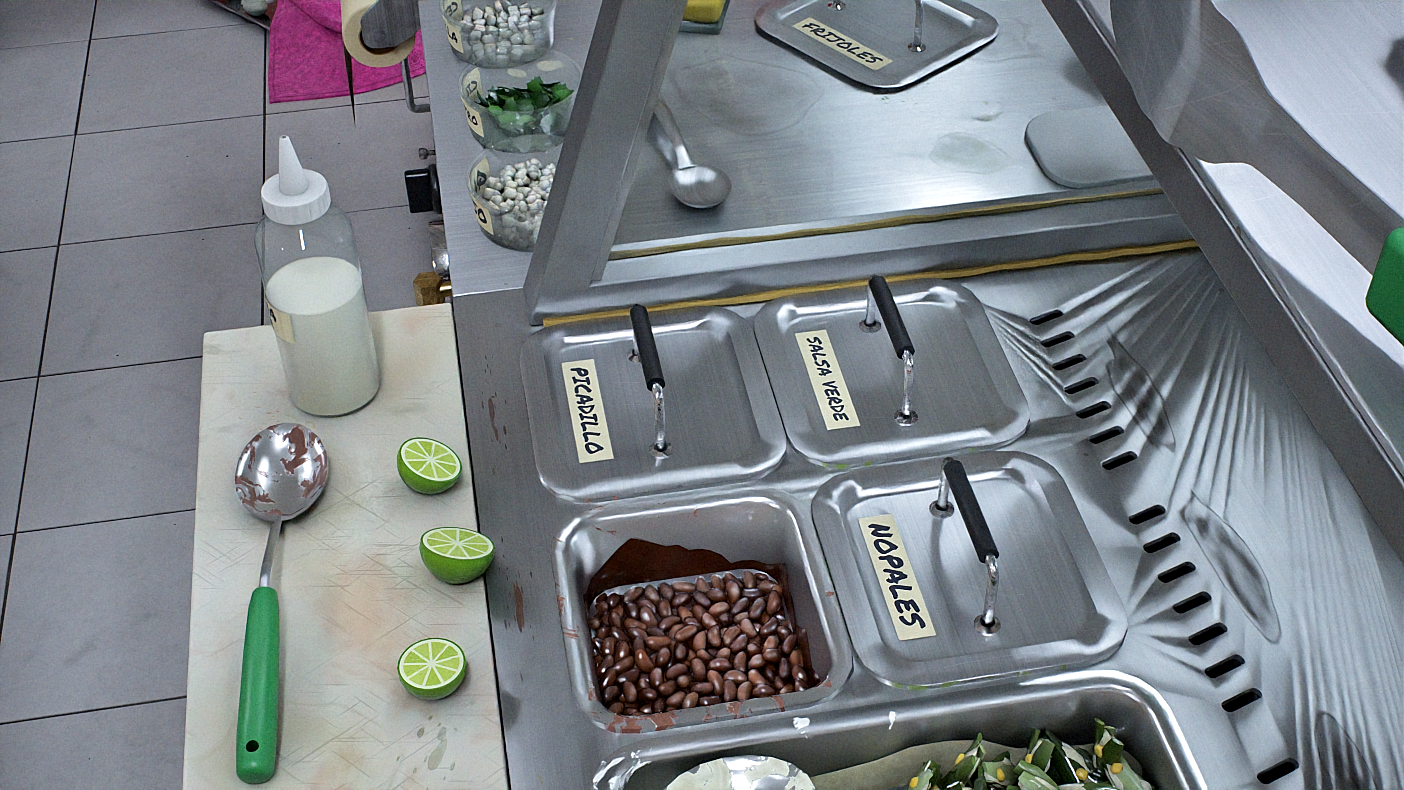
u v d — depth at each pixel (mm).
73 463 2475
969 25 1529
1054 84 1460
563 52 1509
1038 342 1217
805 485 1117
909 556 1072
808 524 1088
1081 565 1057
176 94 3183
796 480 1120
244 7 3364
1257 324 453
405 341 1228
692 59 1497
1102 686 993
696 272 1232
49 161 3032
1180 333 1222
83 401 2571
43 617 2264
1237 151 460
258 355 1219
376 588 1058
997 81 1465
